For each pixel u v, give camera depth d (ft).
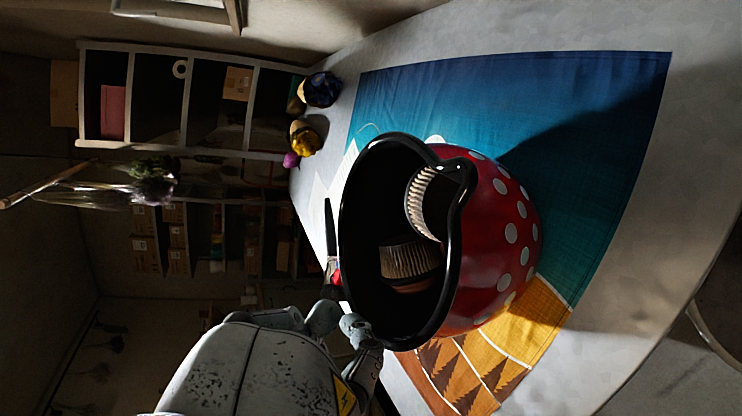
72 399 3.876
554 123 0.589
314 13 1.578
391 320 0.698
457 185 0.518
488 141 0.807
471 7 0.841
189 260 7.105
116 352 5.714
